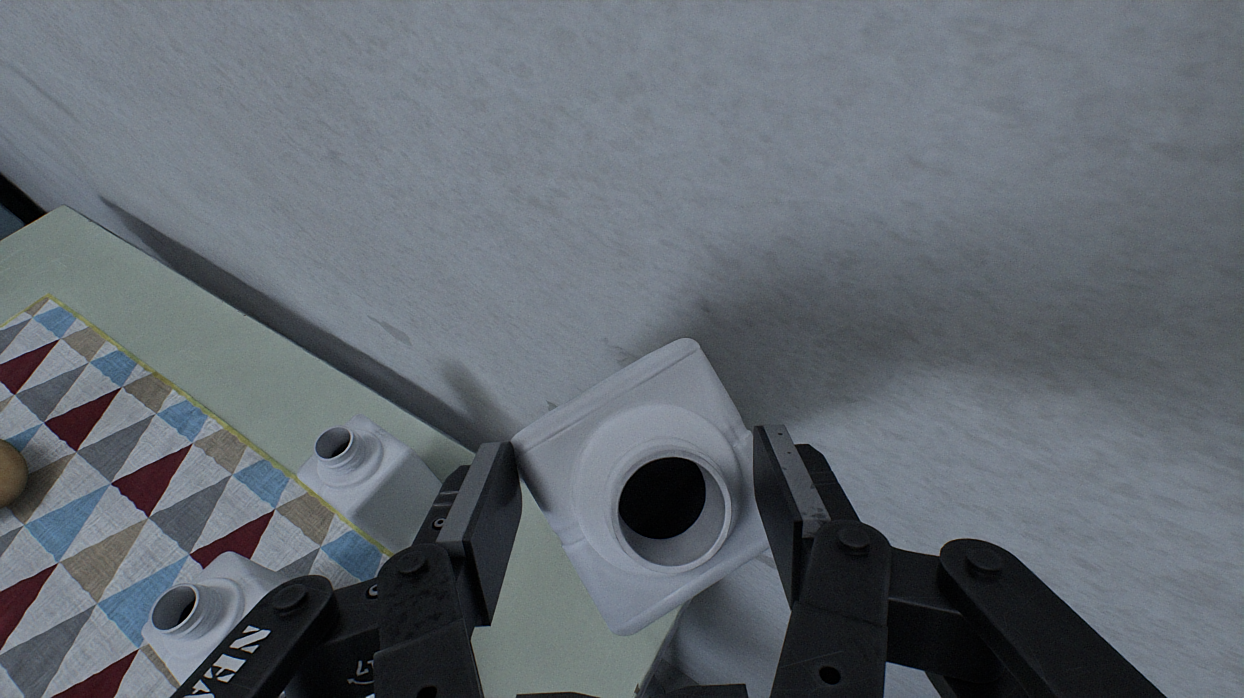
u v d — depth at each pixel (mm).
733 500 136
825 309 169
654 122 154
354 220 324
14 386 551
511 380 375
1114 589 190
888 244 141
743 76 130
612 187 182
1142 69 92
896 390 178
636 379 142
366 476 366
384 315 428
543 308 272
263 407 519
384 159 252
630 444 135
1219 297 109
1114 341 127
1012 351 144
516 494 140
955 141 115
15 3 376
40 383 552
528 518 441
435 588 92
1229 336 113
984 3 97
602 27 141
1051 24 94
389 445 383
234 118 312
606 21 140
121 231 890
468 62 177
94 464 494
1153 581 176
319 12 201
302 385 532
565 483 140
